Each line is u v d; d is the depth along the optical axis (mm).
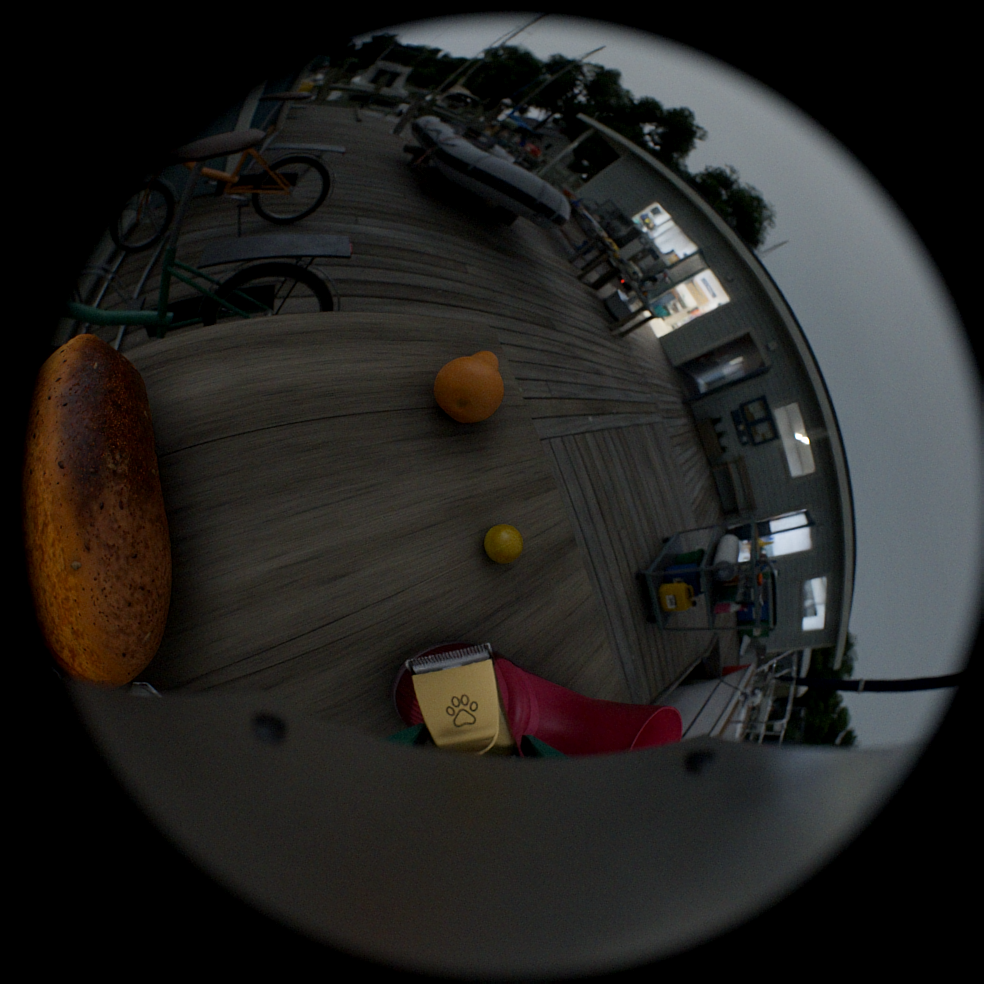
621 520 2107
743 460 4798
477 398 238
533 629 285
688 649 2647
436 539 243
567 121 11153
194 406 124
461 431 286
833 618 3428
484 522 279
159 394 99
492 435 311
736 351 5765
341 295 1054
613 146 3893
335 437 204
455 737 96
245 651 124
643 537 2300
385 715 173
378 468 223
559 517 350
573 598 334
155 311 242
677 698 2404
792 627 4346
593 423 2176
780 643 4608
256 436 161
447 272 1561
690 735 1581
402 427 245
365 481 214
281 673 136
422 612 218
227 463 143
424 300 1382
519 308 1974
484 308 1697
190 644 95
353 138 1190
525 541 306
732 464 5116
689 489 3649
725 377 9358
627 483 2313
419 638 211
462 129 1418
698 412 5407
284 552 162
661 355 4989
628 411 2747
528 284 2205
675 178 2873
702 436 5250
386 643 193
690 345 5016
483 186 1343
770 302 3281
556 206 1550
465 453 283
